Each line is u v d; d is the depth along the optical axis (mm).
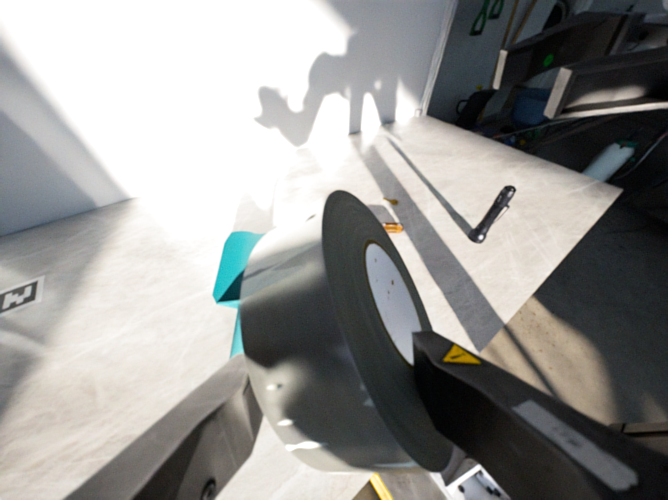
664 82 125
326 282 68
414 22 788
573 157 2364
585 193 673
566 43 177
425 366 80
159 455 53
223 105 607
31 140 453
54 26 393
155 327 381
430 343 84
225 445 67
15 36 378
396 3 712
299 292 73
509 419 54
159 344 363
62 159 494
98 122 492
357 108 865
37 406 307
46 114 445
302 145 822
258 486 262
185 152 621
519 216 596
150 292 425
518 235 548
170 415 64
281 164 748
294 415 73
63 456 275
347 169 735
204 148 642
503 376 65
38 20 381
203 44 514
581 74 130
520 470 54
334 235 87
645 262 1432
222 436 67
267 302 80
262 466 273
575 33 172
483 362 71
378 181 692
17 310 396
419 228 557
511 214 601
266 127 708
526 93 2025
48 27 390
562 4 3389
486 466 63
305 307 70
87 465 270
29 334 369
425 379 82
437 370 72
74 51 420
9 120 424
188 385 327
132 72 477
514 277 465
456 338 380
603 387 964
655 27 151
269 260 90
